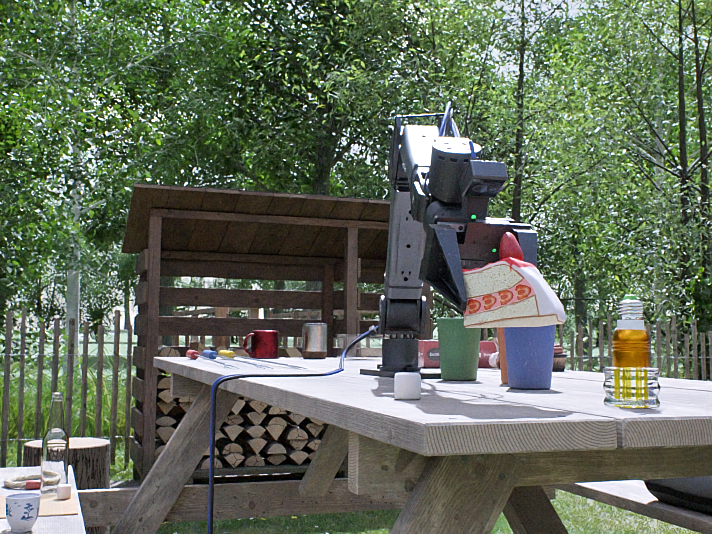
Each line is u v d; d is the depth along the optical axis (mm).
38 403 4990
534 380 1186
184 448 2247
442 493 932
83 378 5086
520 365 1192
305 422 4939
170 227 4776
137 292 4810
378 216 4948
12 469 2329
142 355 4473
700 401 1027
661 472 1065
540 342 1187
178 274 5039
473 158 1002
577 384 1359
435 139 1082
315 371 1698
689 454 1081
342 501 2412
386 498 2456
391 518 3837
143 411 4489
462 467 942
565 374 1692
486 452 744
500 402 964
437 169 1048
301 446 4811
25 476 2143
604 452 1040
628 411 862
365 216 4930
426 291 5036
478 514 945
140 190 4410
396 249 1448
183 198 4527
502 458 959
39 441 3231
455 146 1056
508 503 1288
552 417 793
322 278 5316
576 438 774
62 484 1926
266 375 1430
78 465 3072
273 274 5230
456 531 935
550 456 1015
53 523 1685
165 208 4597
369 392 1102
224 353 2344
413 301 1493
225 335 5108
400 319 1490
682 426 813
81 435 5069
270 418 4791
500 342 1330
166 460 2230
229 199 4591
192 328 5046
